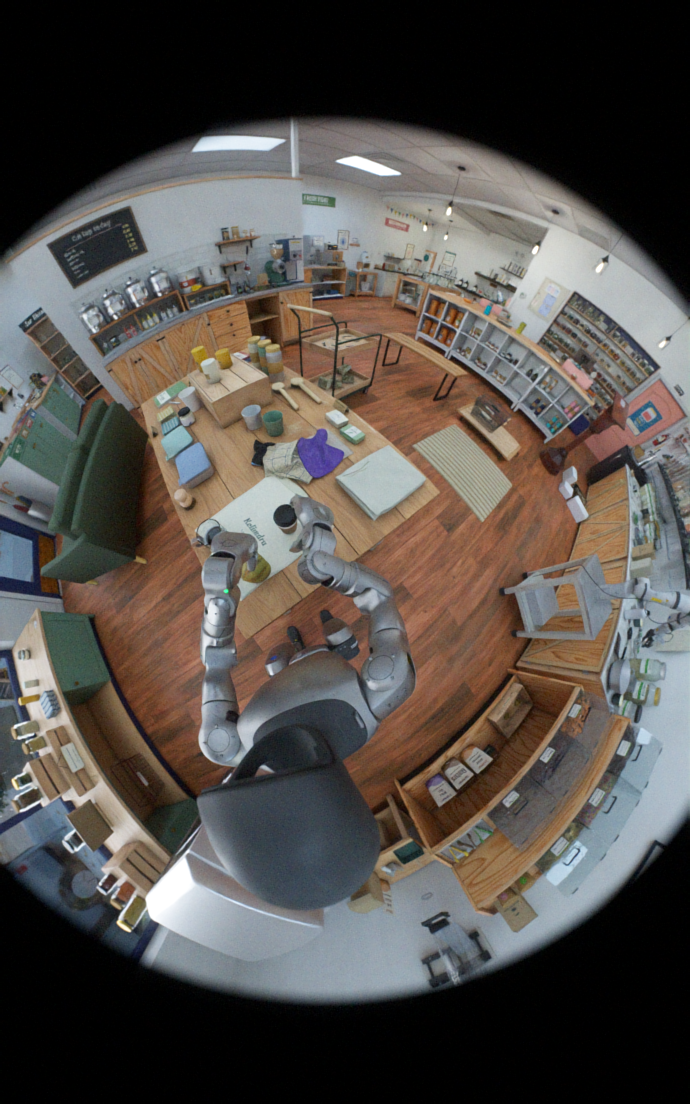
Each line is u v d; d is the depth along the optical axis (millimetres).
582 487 1866
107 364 991
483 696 1212
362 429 768
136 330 1089
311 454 704
